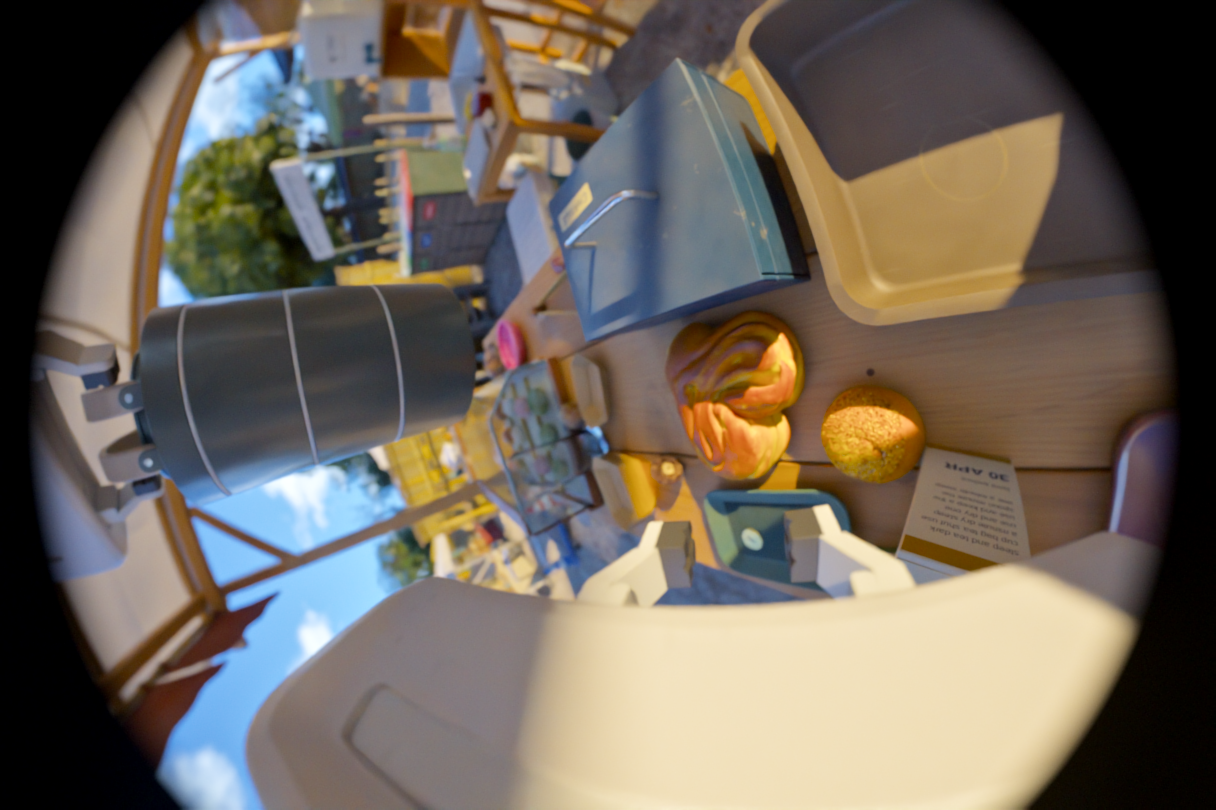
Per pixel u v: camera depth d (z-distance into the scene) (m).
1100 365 0.059
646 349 0.379
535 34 1.324
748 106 0.171
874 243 0.153
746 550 0.335
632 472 0.445
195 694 0.208
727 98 0.155
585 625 0.060
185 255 6.231
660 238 0.203
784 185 0.187
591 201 0.244
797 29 0.102
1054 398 0.086
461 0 0.602
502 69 0.705
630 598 0.078
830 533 0.074
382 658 0.056
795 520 0.085
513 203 1.049
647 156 0.182
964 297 0.094
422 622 0.068
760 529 0.310
